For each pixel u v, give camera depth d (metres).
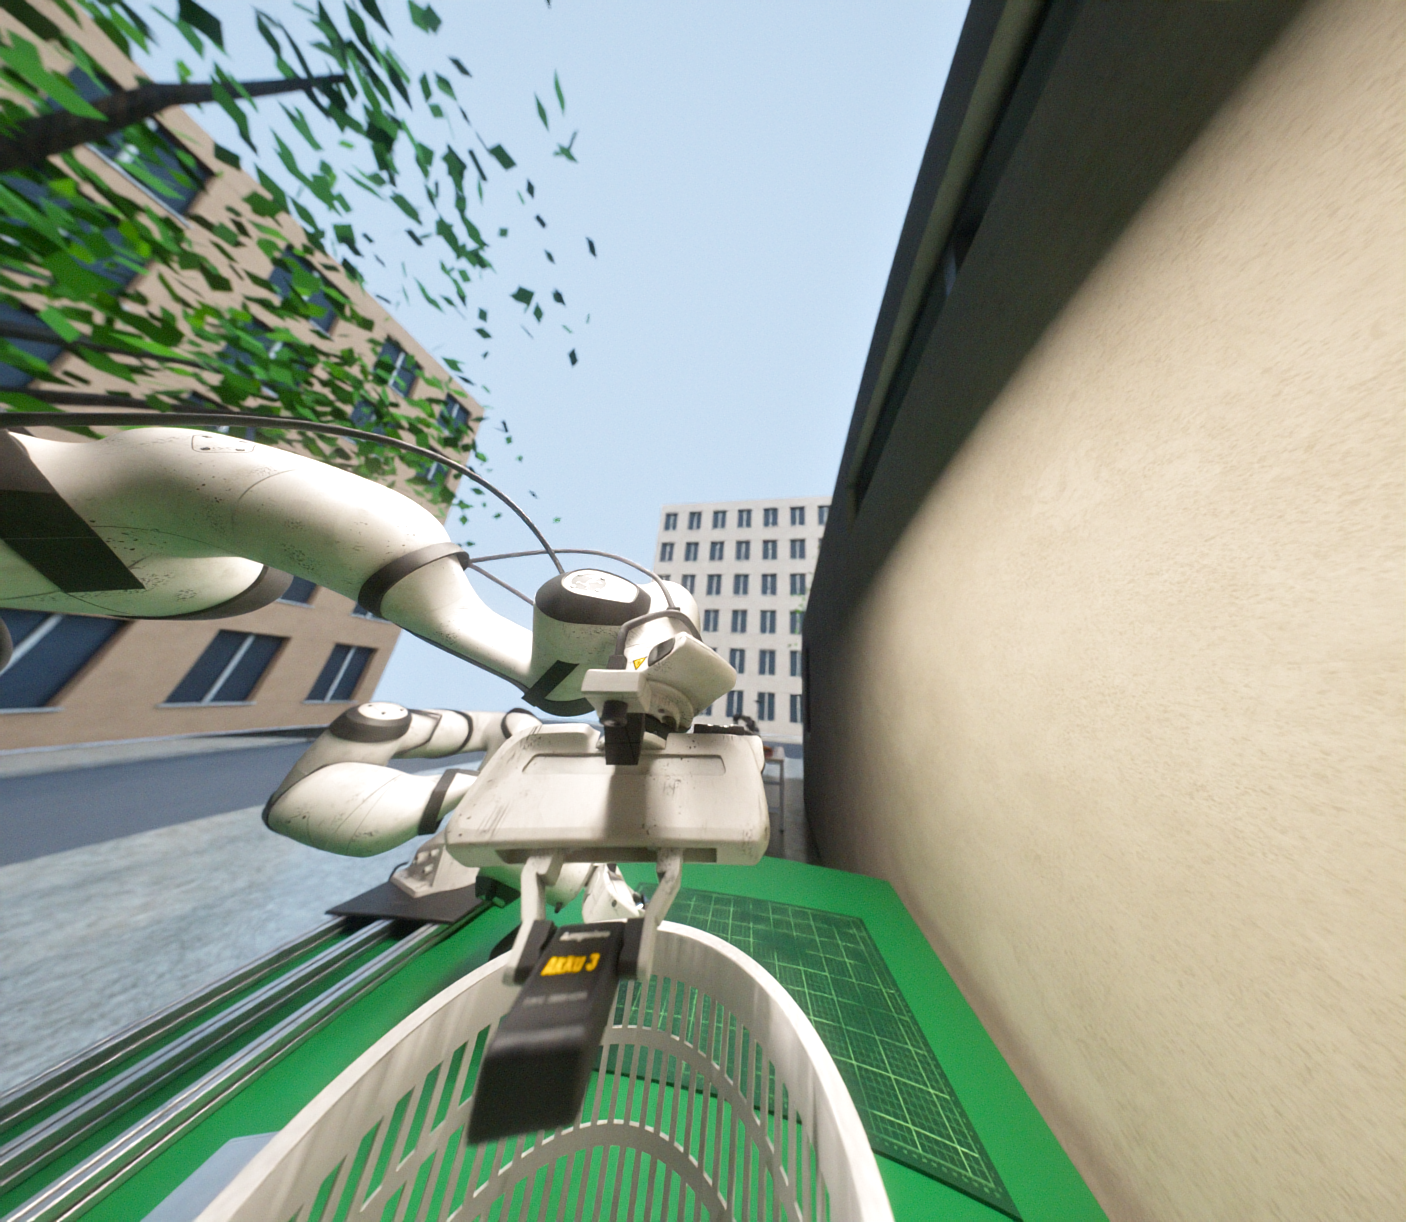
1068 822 0.484
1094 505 0.441
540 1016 0.141
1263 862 0.328
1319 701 0.296
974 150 0.927
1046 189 0.588
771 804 4.907
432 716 0.820
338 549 0.302
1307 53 0.358
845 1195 0.195
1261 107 0.373
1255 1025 0.353
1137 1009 0.438
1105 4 0.559
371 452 3.094
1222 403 0.347
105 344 2.958
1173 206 0.414
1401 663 0.271
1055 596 0.489
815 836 3.652
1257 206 0.356
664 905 0.185
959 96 0.936
